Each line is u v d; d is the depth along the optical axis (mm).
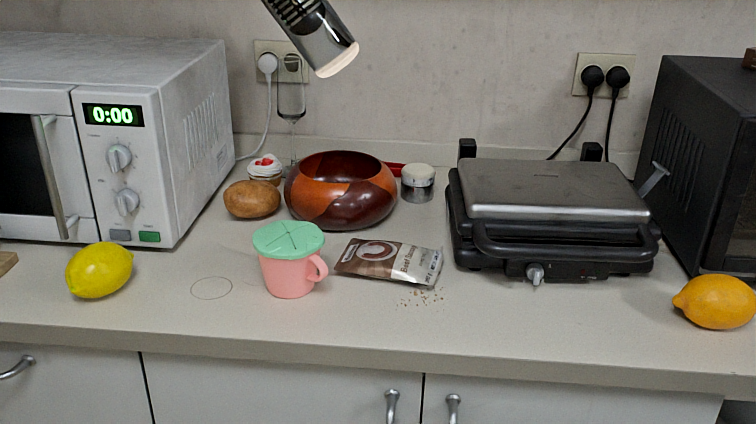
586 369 781
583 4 1168
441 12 1197
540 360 783
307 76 1266
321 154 1142
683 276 958
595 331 835
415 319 851
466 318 855
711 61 1050
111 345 831
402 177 1153
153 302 874
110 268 854
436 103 1279
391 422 833
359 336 817
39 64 975
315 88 1287
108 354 872
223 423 915
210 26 1247
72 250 991
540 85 1244
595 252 846
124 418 928
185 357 862
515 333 828
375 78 1266
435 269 929
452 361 794
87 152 907
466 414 866
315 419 895
